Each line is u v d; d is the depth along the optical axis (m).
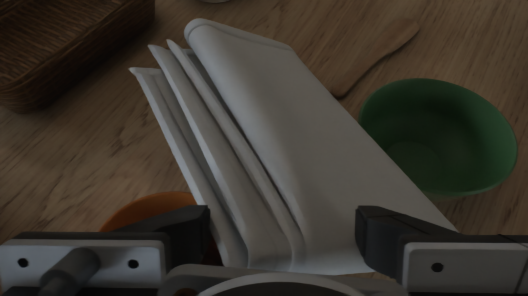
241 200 0.176
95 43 0.368
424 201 0.232
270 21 0.442
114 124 0.359
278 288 0.078
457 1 0.472
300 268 0.165
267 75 0.296
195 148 0.234
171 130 0.234
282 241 0.166
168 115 0.247
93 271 0.106
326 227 0.179
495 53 0.426
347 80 0.388
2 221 0.307
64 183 0.326
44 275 0.098
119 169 0.335
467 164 0.327
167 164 0.339
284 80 0.302
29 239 0.114
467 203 0.328
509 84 0.402
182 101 0.248
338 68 0.406
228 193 0.180
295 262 0.163
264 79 0.282
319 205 0.187
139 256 0.110
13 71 0.311
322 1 0.463
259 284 0.080
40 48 0.396
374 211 0.171
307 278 0.082
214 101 0.253
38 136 0.350
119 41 0.397
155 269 0.110
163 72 0.294
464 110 0.330
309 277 0.083
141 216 0.227
